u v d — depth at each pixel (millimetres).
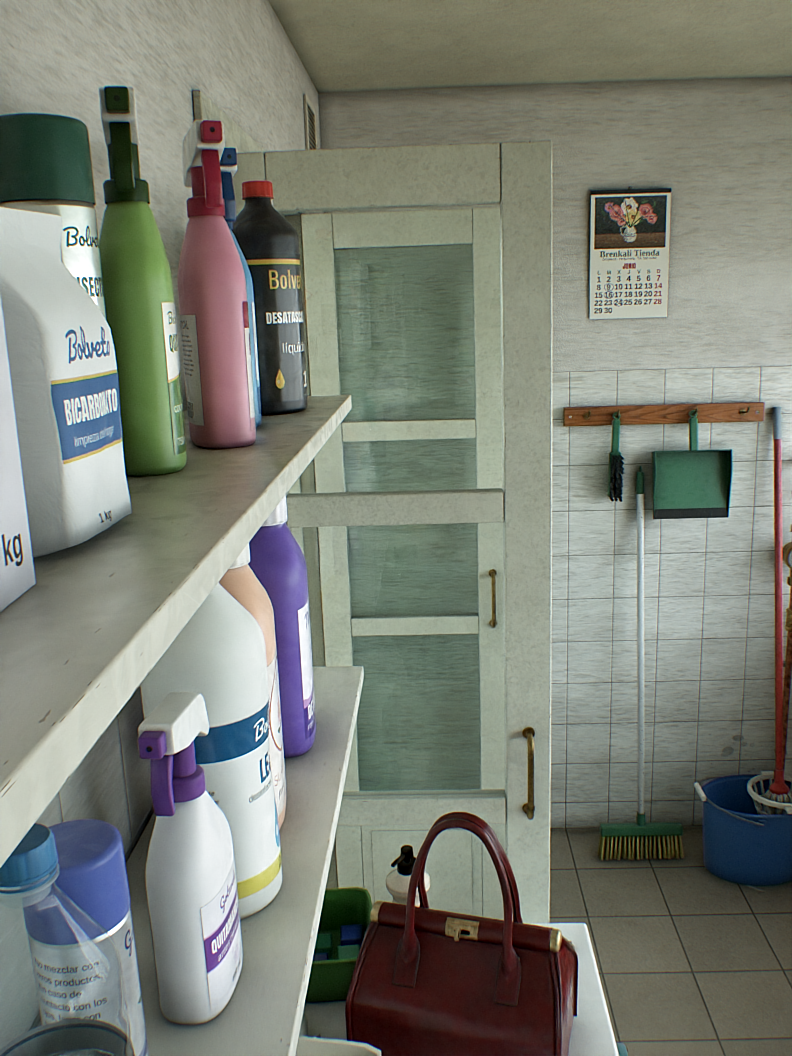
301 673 1088
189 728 675
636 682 3165
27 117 548
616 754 3227
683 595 3090
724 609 3097
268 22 1910
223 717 765
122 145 647
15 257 468
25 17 741
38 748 264
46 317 449
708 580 3076
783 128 2753
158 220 1104
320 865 890
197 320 800
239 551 541
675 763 3228
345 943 1426
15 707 291
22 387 447
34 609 389
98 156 905
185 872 663
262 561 1057
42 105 773
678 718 3190
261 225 1031
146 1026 691
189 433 942
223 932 697
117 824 896
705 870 3017
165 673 754
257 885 812
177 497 616
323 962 1303
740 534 3037
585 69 2581
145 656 362
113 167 648
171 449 702
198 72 1311
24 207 558
